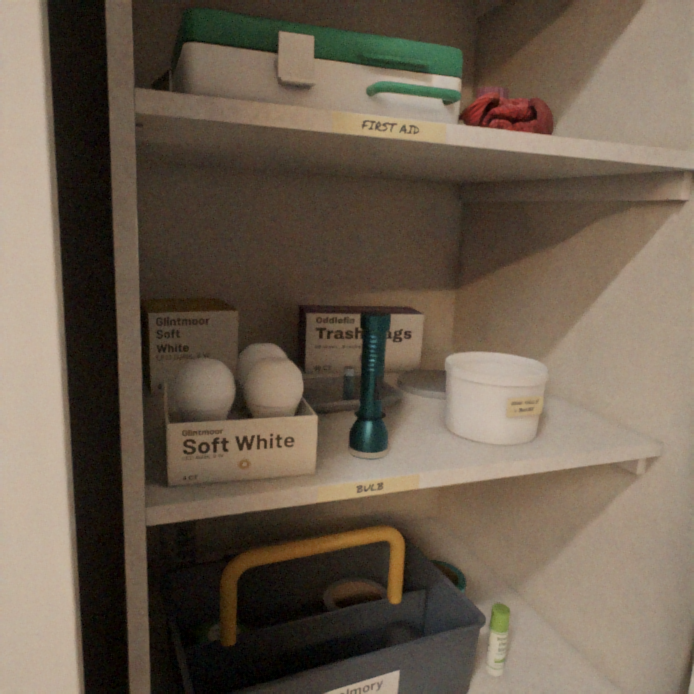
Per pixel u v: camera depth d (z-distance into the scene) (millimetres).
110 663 1084
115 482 1017
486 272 1080
